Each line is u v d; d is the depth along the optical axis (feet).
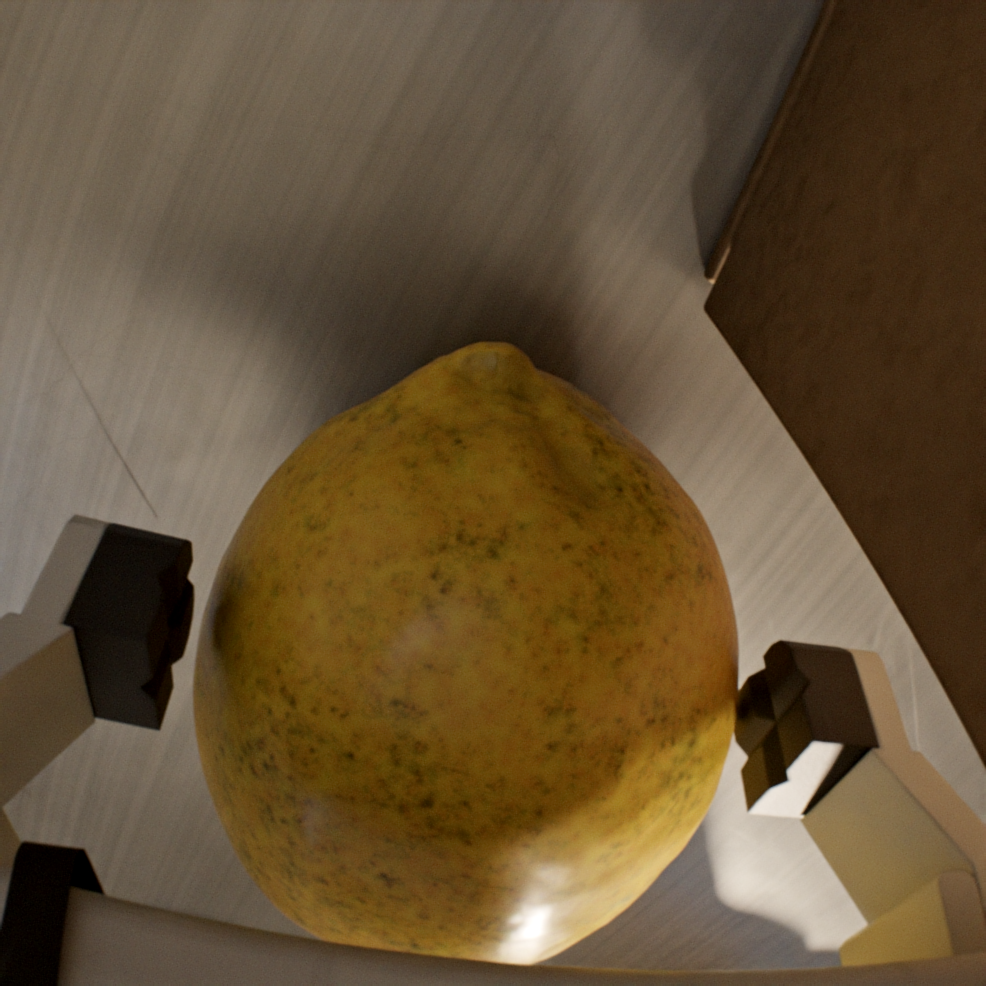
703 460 0.464
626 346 0.433
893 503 0.201
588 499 0.301
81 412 0.455
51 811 0.637
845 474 0.228
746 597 0.509
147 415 0.456
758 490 0.473
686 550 0.311
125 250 0.409
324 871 0.297
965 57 0.210
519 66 0.366
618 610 0.284
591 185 0.393
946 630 0.167
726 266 0.371
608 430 0.330
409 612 0.274
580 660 0.276
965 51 0.210
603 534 0.292
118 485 0.478
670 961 0.723
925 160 0.224
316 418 0.456
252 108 0.375
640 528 0.302
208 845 0.644
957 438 0.182
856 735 0.302
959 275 0.196
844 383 0.242
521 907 0.293
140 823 0.635
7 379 0.445
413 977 0.182
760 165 0.374
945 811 0.277
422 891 0.291
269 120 0.378
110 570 0.285
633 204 0.397
